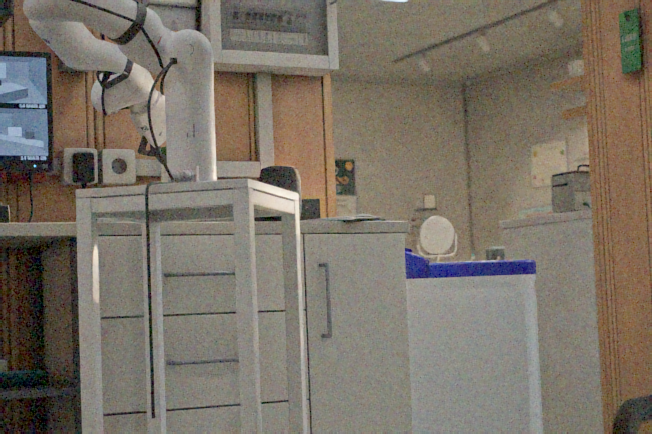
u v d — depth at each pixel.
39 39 3.000
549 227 4.435
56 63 3.014
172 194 2.234
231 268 2.722
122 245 2.615
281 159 3.265
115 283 2.601
